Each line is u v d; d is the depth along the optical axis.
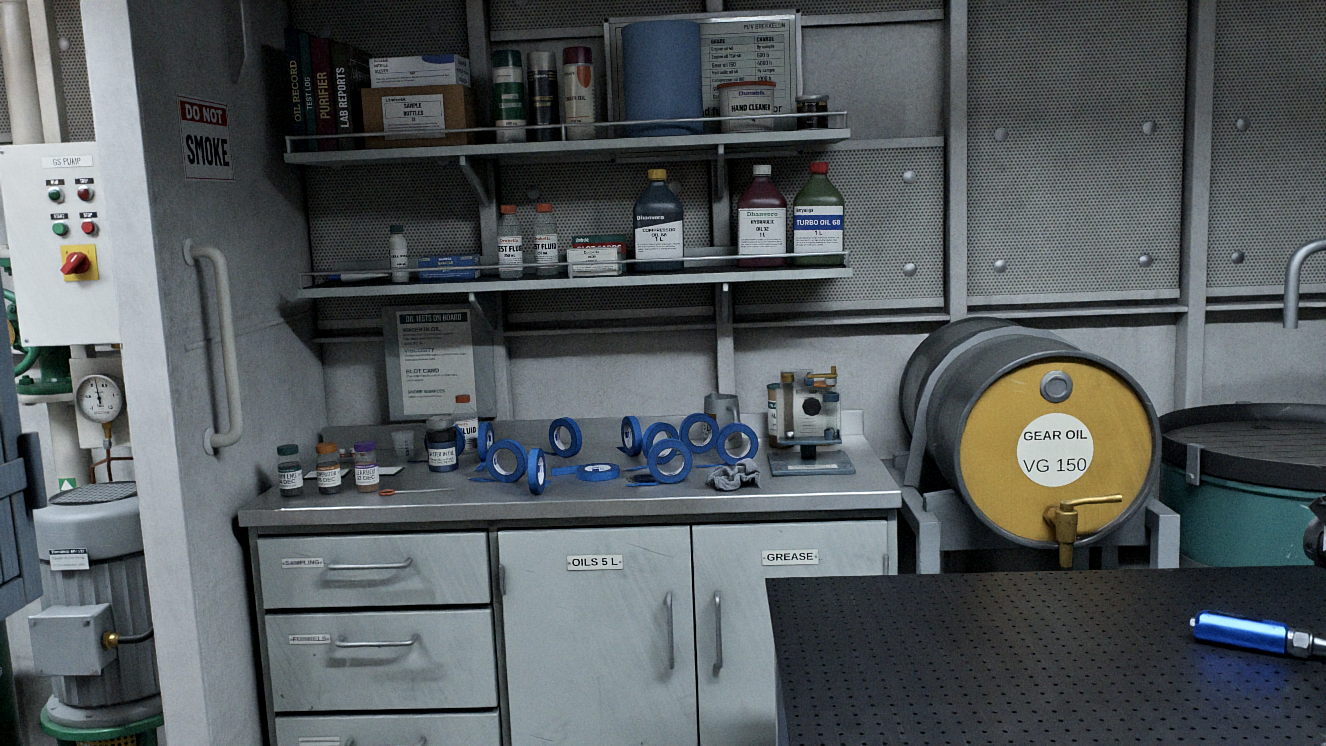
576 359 2.703
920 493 2.511
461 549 2.165
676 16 2.485
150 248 1.914
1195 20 2.469
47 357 2.361
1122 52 2.509
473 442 2.544
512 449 2.265
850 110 2.583
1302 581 1.802
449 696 2.215
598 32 2.548
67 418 2.391
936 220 2.585
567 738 2.218
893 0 2.512
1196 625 1.570
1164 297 2.589
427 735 2.230
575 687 2.200
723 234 2.571
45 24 2.175
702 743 2.208
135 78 1.870
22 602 0.984
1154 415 2.004
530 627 2.184
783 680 1.515
